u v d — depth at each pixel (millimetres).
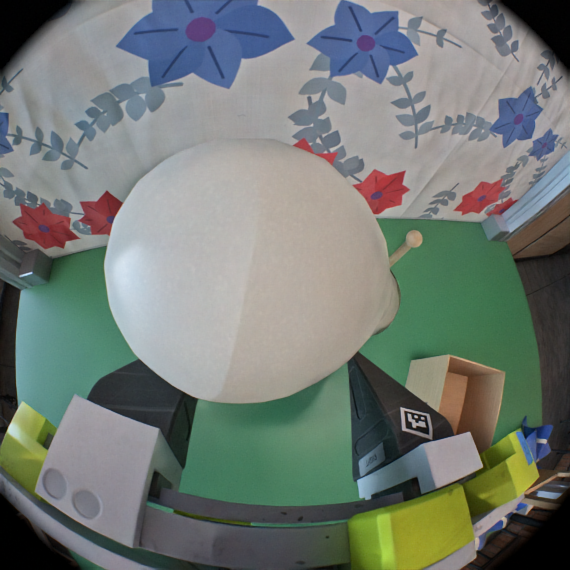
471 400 196
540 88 61
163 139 135
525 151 147
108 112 96
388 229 281
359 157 184
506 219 284
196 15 57
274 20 70
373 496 54
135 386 53
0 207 103
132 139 125
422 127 148
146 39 61
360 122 148
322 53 93
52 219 160
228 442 181
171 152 148
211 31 70
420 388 186
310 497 165
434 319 244
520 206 246
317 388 207
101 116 96
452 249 286
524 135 125
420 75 101
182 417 59
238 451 178
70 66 50
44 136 82
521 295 279
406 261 267
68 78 57
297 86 116
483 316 254
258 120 139
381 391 78
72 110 79
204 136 143
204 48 80
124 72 75
